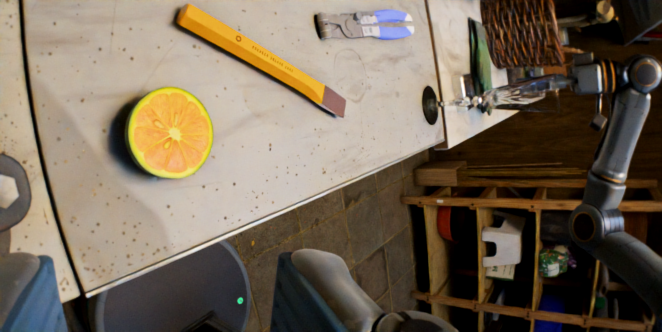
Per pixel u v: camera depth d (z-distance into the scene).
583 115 1.992
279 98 0.312
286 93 0.319
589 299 1.880
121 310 0.764
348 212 1.947
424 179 2.529
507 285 2.617
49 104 0.165
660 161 1.718
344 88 0.388
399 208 2.409
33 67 0.155
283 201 0.316
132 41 0.204
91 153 0.186
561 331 2.076
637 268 0.462
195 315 0.936
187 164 0.211
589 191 0.579
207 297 0.972
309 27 0.343
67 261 0.175
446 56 0.630
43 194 0.165
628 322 1.577
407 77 0.510
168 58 0.227
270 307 1.492
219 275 1.010
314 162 0.349
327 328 0.050
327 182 0.364
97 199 0.189
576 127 2.041
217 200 0.262
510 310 2.065
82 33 0.177
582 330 2.256
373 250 2.148
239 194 0.278
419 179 2.555
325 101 0.344
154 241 0.220
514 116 2.302
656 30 1.089
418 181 2.564
